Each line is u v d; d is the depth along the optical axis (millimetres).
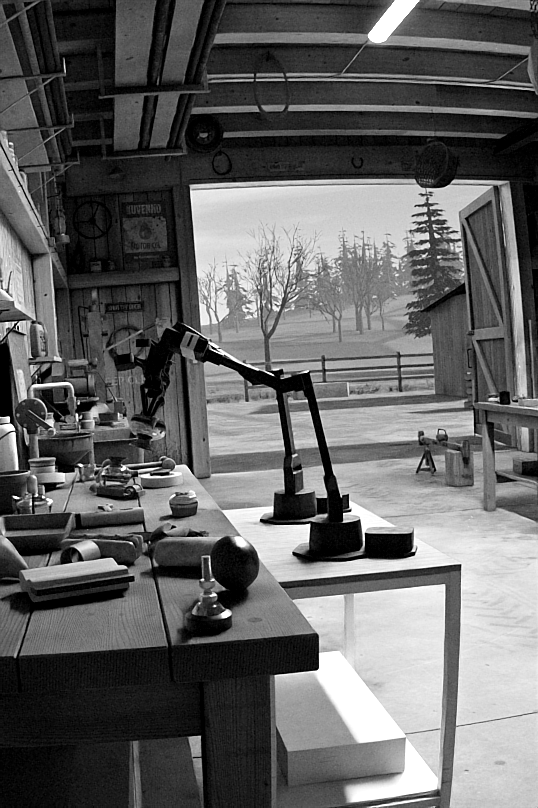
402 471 8242
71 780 1465
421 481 7508
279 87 7029
